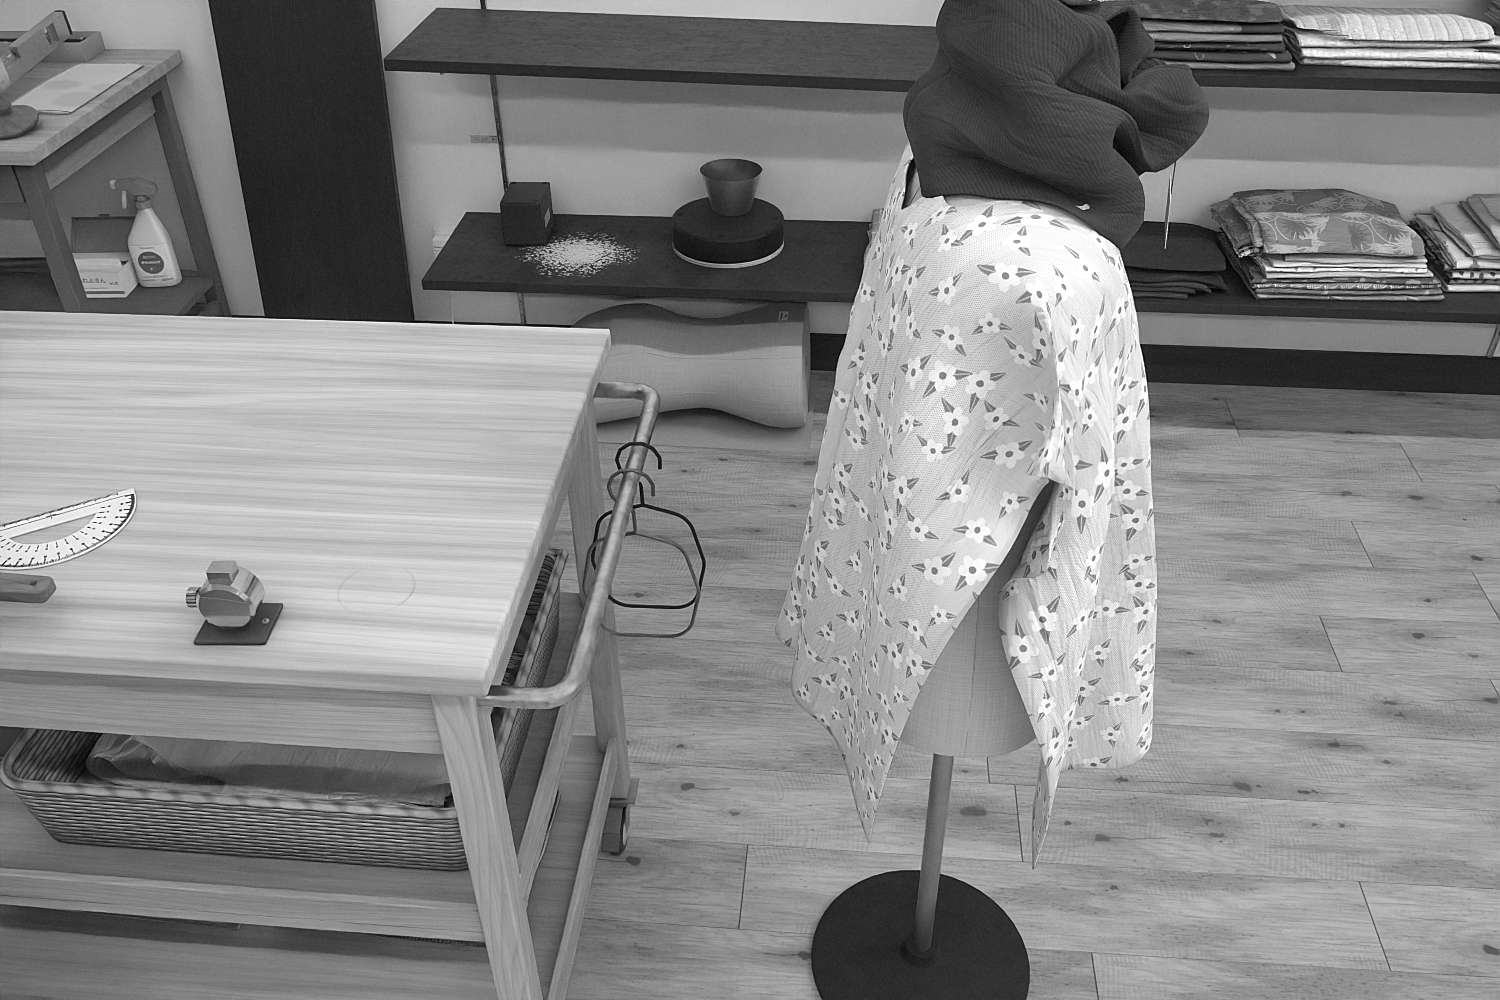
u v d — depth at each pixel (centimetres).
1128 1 227.1
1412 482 266.9
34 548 114.8
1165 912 182.0
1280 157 268.1
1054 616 109.4
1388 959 175.2
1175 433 283.0
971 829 194.6
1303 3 249.7
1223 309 250.5
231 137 286.4
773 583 242.6
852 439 117.1
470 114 278.4
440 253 272.9
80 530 116.9
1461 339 288.6
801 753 207.6
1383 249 245.8
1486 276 251.5
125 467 125.6
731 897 185.1
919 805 198.5
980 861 189.7
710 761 206.4
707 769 205.0
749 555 249.6
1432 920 180.1
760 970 175.3
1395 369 293.2
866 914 180.4
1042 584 108.9
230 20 263.2
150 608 108.3
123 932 157.8
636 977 174.6
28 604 108.8
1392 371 293.6
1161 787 200.8
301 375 139.8
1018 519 104.4
